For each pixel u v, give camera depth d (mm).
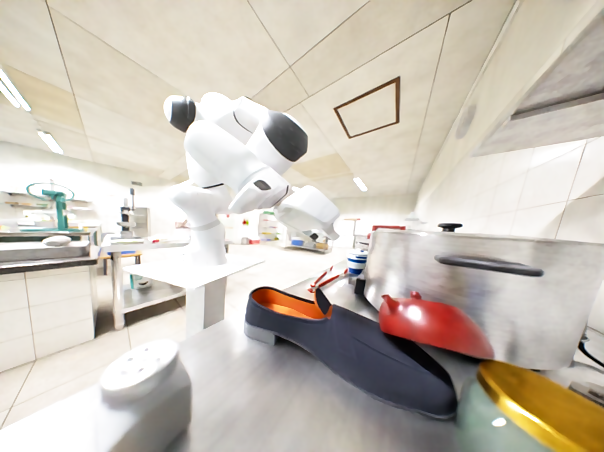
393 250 264
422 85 1336
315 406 138
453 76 1246
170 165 3678
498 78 864
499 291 176
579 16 441
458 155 1335
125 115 1962
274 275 2132
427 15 908
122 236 1104
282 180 227
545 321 166
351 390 154
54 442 107
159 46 1154
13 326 660
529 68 616
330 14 928
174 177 4700
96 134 2468
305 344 193
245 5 911
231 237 5107
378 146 2331
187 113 380
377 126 1890
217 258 534
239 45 1117
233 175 210
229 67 1280
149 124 2121
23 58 1306
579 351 229
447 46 1051
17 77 1496
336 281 473
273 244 5645
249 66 1262
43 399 566
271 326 204
